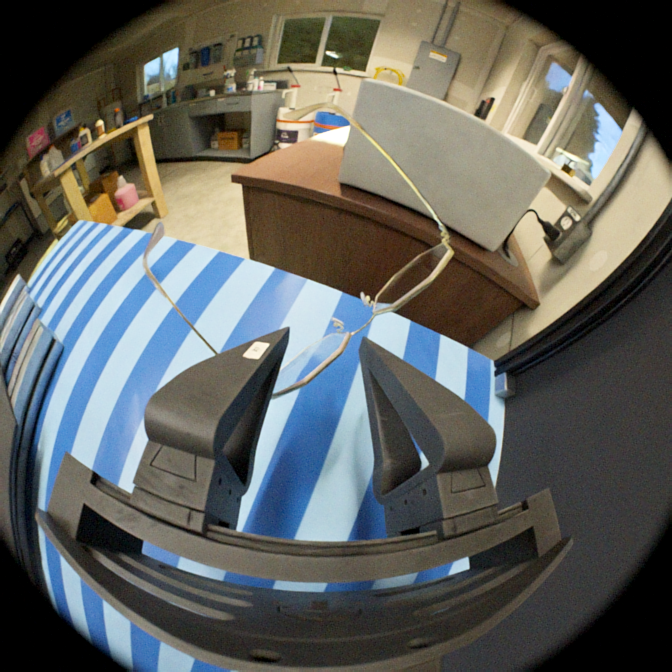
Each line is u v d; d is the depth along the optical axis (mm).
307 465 141
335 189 366
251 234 516
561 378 123
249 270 205
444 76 811
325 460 145
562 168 251
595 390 83
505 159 205
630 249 102
